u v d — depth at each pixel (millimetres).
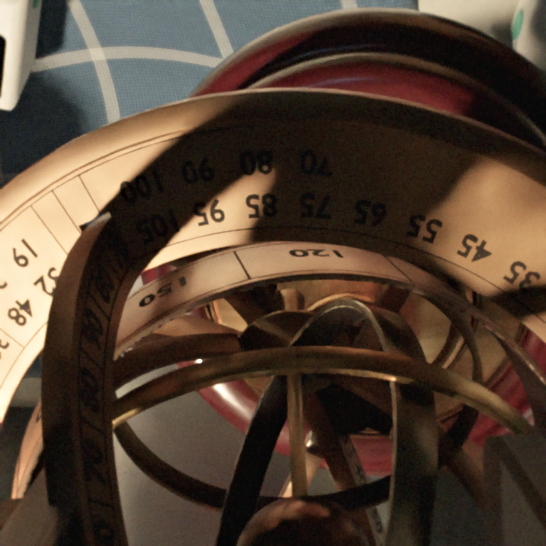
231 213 154
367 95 146
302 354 148
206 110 149
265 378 208
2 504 137
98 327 142
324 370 146
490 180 146
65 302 140
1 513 134
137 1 440
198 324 221
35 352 166
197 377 148
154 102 475
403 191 149
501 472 131
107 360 141
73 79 471
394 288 206
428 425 147
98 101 477
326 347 149
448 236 150
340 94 146
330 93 146
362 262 164
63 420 128
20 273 162
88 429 130
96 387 136
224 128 150
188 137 151
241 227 154
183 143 152
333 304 181
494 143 144
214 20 443
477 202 148
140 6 442
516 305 151
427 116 145
